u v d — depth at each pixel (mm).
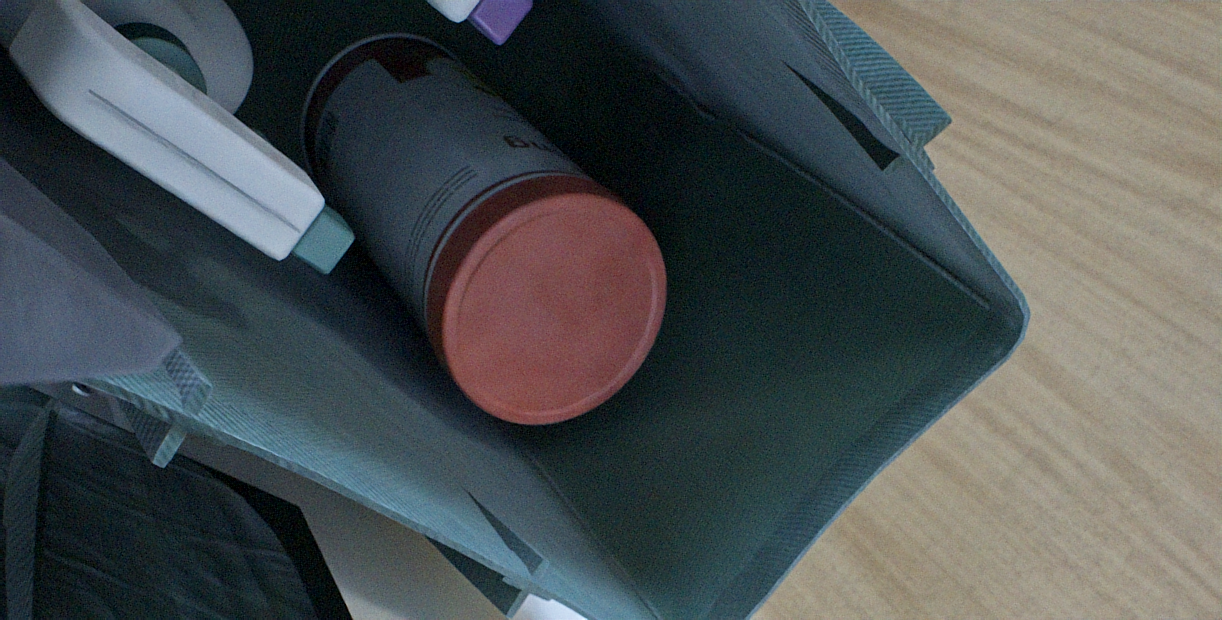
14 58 270
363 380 421
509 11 297
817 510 412
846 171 432
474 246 403
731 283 485
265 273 446
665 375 491
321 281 503
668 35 468
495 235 403
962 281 406
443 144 447
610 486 495
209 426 273
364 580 408
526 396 461
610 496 493
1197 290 505
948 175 613
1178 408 494
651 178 536
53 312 76
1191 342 500
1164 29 555
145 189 413
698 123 528
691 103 534
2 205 70
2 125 354
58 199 335
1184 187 524
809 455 424
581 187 416
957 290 411
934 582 542
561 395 469
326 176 525
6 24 324
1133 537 490
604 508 493
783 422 438
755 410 449
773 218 485
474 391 445
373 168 472
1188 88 537
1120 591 486
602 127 578
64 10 262
